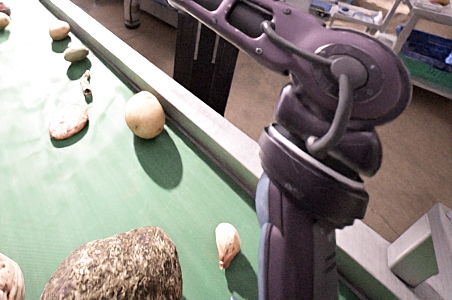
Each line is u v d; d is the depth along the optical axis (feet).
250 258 0.976
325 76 0.437
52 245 0.973
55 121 1.485
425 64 5.098
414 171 3.857
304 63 0.472
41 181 1.196
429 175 3.811
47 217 1.059
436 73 5.030
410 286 0.830
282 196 0.430
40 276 0.890
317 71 0.447
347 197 0.379
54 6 3.076
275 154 0.453
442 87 4.982
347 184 0.393
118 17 8.637
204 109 1.527
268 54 0.525
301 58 0.480
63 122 1.479
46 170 1.247
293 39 0.508
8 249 0.953
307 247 0.391
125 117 1.462
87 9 9.118
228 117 4.646
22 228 1.018
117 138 1.449
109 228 1.038
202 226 1.066
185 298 0.863
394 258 0.852
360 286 0.899
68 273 0.728
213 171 1.300
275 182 0.446
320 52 0.456
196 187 1.218
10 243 0.971
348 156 0.392
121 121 1.568
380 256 0.900
